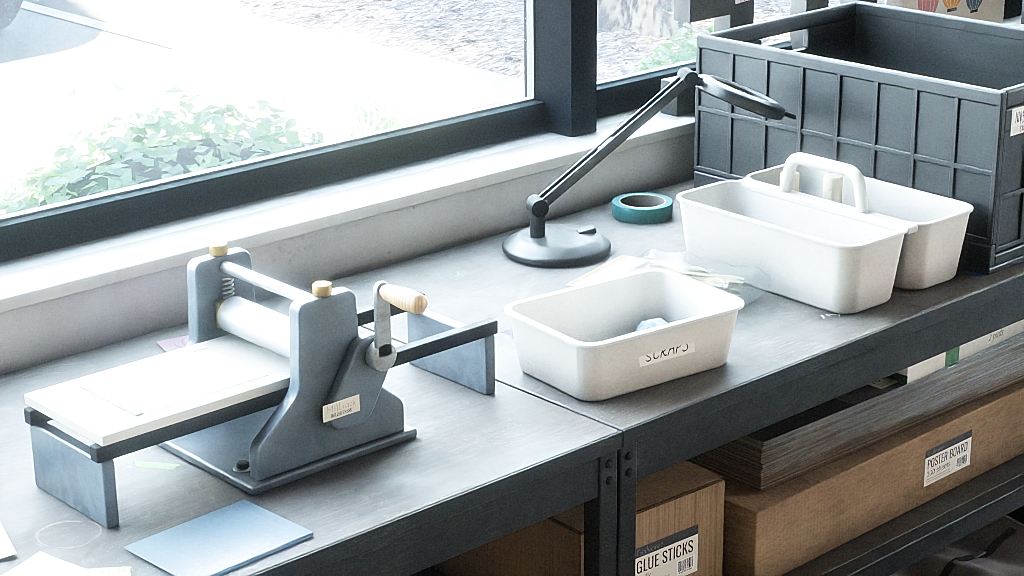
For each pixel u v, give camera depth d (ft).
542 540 8.398
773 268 9.054
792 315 8.847
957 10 12.467
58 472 7.019
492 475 7.234
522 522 7.390
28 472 7.301
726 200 9.676
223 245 7.574
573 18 10.457
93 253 8.804
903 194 9.529
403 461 7.362
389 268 9.542
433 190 9.753
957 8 12.462
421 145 10.219
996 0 12.738
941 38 10.819
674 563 8.604
